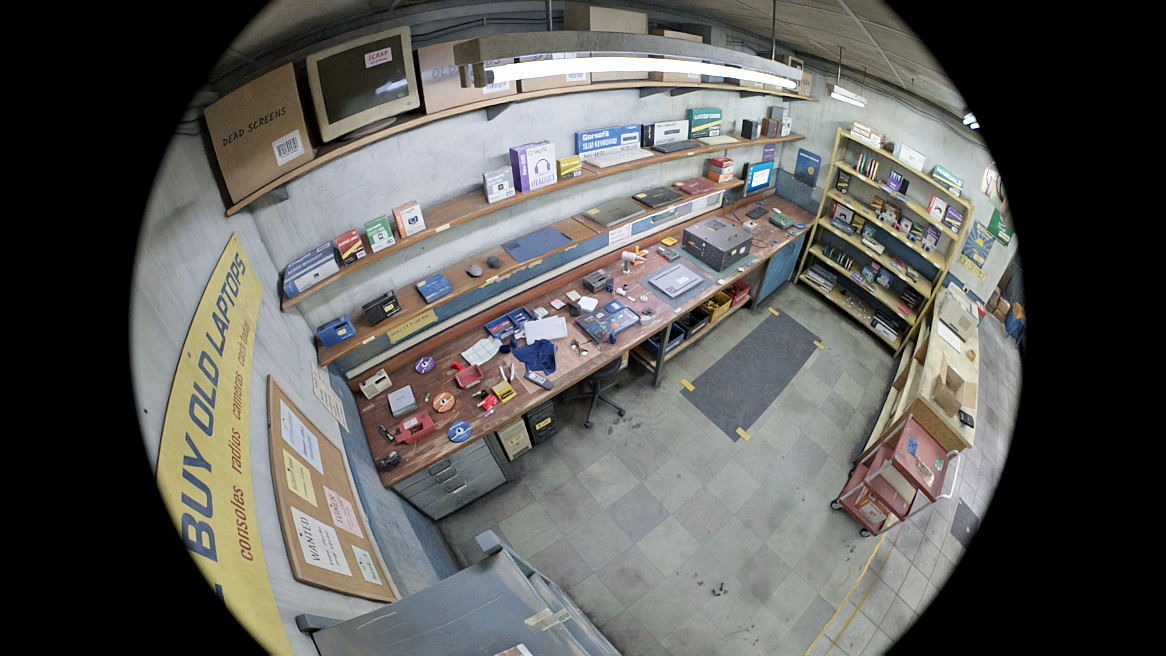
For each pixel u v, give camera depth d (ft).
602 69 1.807
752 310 10.775
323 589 1.537
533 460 7.616
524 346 6.718
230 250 2.319
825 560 5.126
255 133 2.108
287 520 1.633
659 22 5.123
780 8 2.825
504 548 1.671
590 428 8.171
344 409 4.850
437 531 6.109
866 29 2.059
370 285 5.202
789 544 5.629
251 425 1.868
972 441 3.462
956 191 4.917
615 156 6.132
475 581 1.484
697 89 5.880
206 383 1.386
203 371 1.390
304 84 2.747
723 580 5.353
